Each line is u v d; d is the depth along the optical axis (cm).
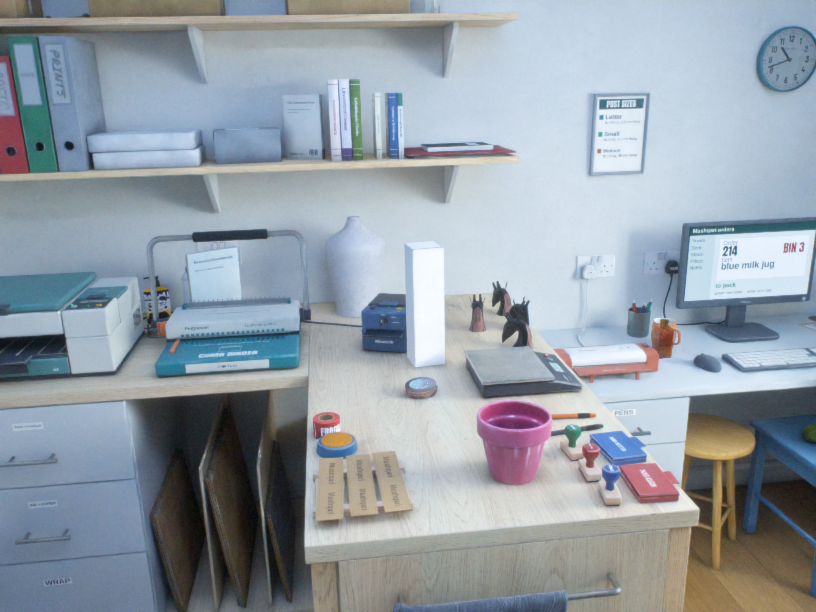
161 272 251.4
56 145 208.5
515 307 223.5
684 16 249.0
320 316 244.9
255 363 196.3
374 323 207.5
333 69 239.6
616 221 266.9
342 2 212.0
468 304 254.4
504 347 211.6
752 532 272.3
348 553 122.8
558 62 248.1
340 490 134.9
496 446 135.5
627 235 269.0
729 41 253.3
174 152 215.6
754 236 255.3
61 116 206.5
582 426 159.1
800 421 261.1
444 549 124.9
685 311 280.8
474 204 258.4
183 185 244.1
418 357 197.0
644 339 262.7
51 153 208.5
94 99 222.9
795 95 261.8
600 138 256.2
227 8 230.4
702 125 260.7
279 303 224.2
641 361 230.7
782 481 307.3
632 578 131.7
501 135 252.7
